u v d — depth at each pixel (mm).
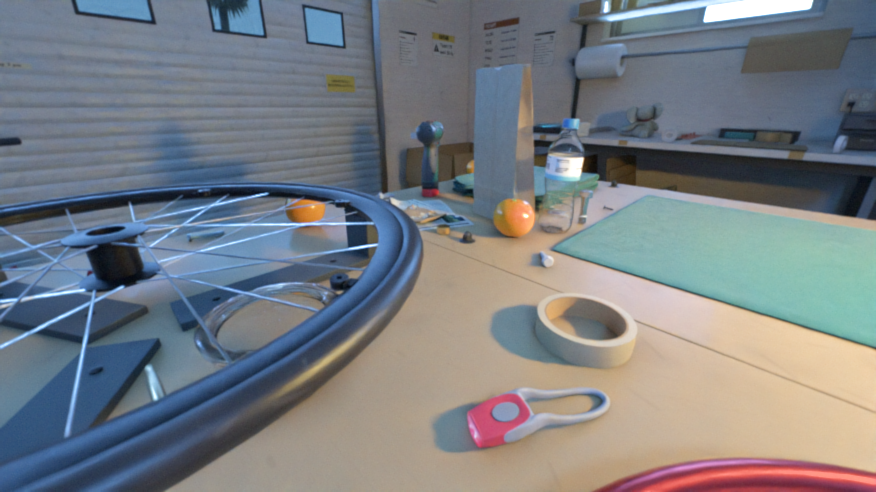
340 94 2647
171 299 424
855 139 1573
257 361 183
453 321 383
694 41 2306
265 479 221
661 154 1914
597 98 2813
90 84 1719
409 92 3153
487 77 651
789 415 268
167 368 313
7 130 1568
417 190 972
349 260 508
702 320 387
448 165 2673
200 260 530
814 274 485
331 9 2456
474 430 243
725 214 753
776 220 714
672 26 2505
